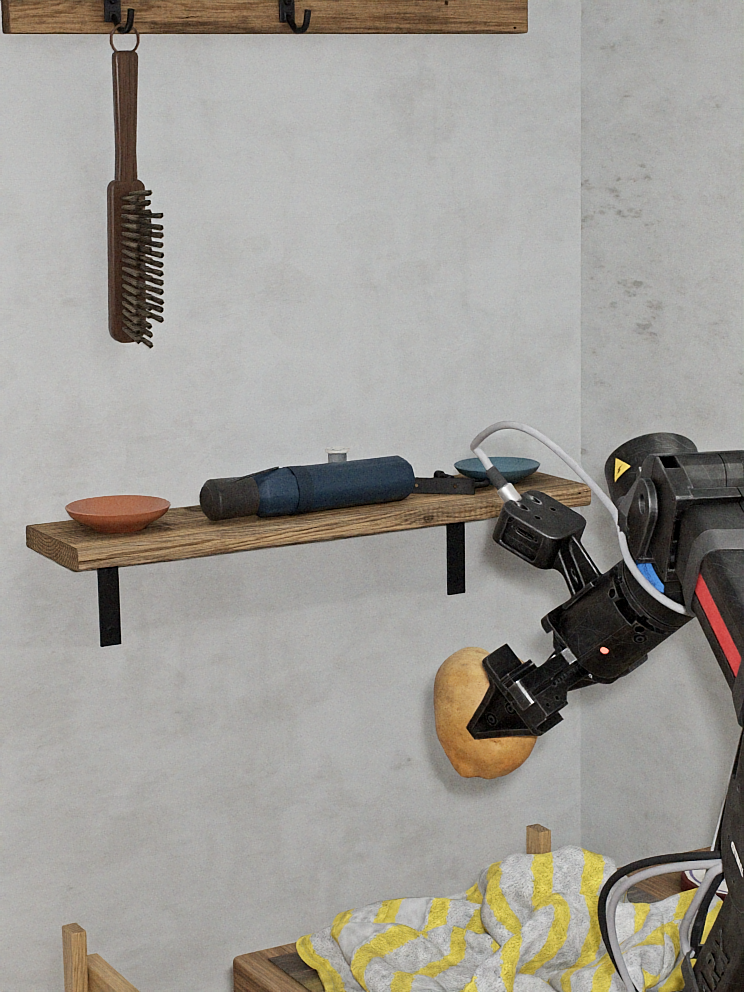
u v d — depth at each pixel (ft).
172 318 7.495
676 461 4.133
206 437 7.632
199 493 7.652
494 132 8.029
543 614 8.484
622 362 8.141
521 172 8.115
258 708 7.908
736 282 7.495
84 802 7.616
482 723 4.613
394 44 7.762
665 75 7.723
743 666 3.688
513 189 8.109
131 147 7.131
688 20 7.575
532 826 8.485
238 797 7.925
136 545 7.022
